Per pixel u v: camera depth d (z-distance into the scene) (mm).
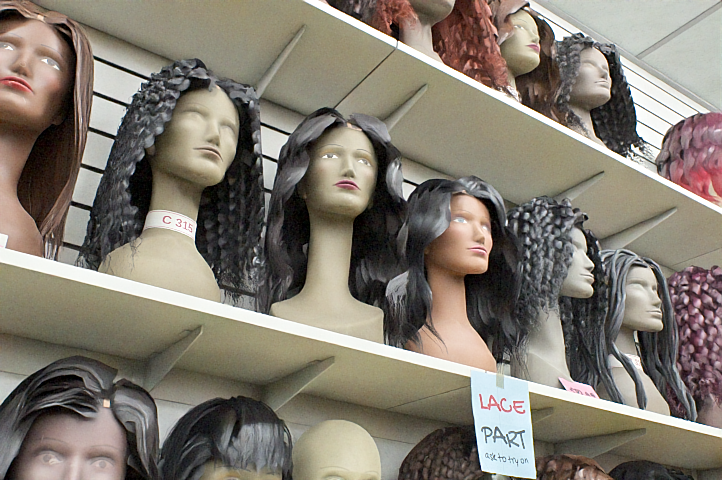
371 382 1176
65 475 791
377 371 1113
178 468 942
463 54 1631
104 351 1088
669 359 1627
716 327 1645
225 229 1182
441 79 1385
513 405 1146
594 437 1495
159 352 1077
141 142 1004
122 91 1291
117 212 960
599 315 1548
